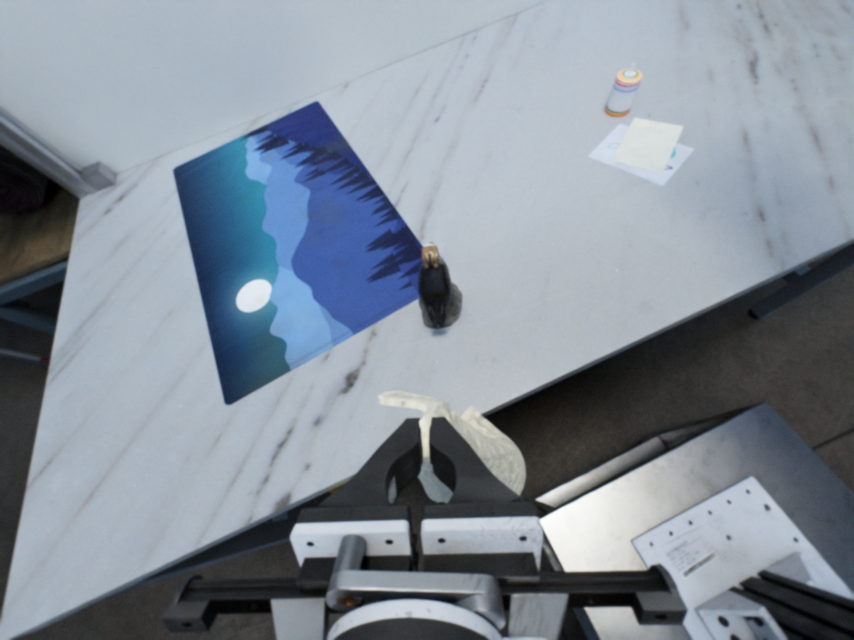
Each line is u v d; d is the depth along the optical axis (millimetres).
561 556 519
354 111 707
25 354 1164
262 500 382
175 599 117
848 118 502
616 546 515
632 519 527
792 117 519
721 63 600
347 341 459
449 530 116
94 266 607
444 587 101
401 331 453
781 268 413
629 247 459
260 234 579
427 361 428
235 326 498
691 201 478
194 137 735
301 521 122
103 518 400
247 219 602
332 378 437
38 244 1002
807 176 467
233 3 595
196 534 376
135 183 707
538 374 399
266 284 526
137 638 953
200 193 657
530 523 116
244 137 724
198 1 577
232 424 429
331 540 119
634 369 1079
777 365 1022
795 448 537
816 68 559
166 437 435
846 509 495
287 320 489
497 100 650
